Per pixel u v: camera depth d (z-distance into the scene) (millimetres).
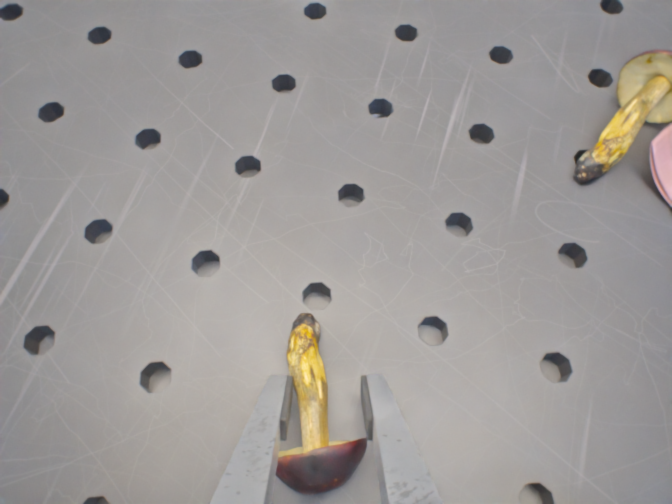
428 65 279
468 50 283
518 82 275
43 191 247
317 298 241
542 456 205
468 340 222
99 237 252
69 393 212
